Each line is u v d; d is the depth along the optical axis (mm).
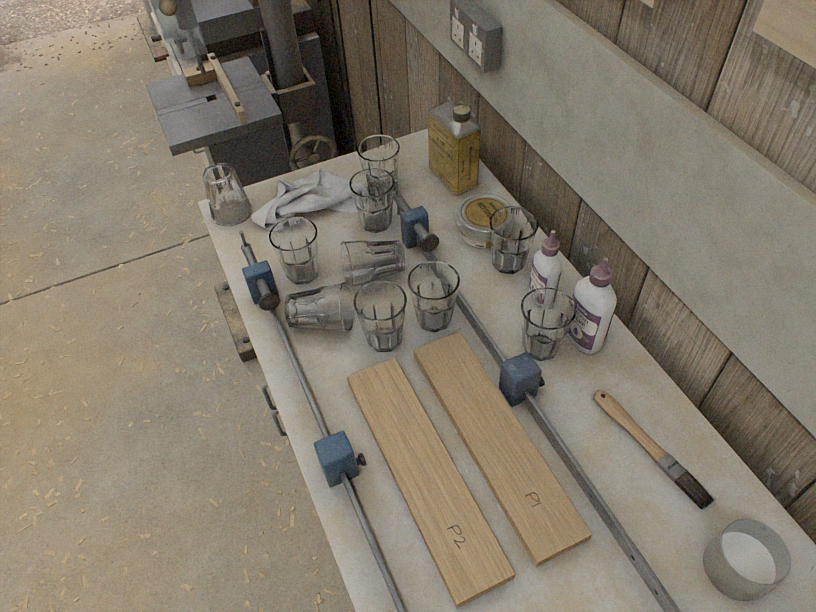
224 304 2259
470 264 1273
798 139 747
